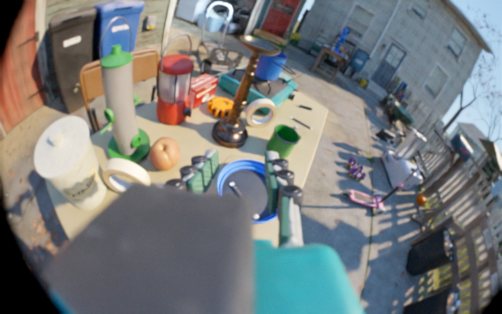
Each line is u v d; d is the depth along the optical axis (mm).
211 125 561
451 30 3567
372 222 1383
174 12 5041
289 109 838
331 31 6273
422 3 3854
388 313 606
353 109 3543
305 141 692
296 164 576
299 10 5799
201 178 118
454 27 3392
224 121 520
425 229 1502
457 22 3187
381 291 796
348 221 1317
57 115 750
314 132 769
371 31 5538
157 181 347
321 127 828
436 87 5169
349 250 1088
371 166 2128
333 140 2227
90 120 471
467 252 623
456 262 687
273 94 718
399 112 3502
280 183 114
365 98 4923
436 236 926
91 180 194
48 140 119
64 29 428
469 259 531
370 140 2733
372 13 5120
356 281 869
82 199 172
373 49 5806
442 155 2037
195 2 3939
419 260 901
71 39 547
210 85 611
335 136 2328
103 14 705
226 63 2148
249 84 441
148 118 467
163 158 333
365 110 3923
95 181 208
